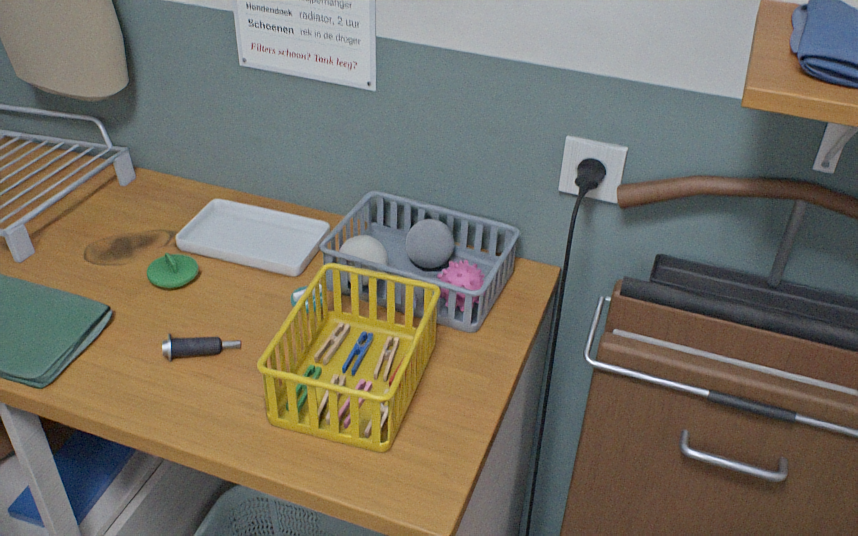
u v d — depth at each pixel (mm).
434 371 1046
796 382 1001
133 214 1306
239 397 1002
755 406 998
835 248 1061
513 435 1172
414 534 869
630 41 1006
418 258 1175
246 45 1201
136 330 1093
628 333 1082
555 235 1201
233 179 1362
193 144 1351
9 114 1465
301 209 1330
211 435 954
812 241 1067
